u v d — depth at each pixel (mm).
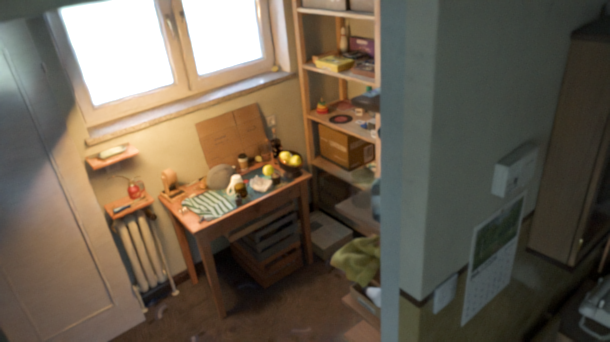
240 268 3160
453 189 879
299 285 2950
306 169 3495
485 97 832
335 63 2791
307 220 2936
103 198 2534
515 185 990
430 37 682
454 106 775
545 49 918
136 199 2546
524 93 928
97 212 2427
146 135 2564
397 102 790
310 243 3044
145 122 2497
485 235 1055
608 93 954
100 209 2433
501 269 1207
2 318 2280
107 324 2659
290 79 3082
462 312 1143
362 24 3010
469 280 1090
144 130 2546
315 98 3292
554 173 1121
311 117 3166
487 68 800
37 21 2041
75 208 2348
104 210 2563
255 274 2993
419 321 996
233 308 2828
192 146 2780
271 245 2900
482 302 1204
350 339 1346
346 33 3169
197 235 2416
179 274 3053
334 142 3195
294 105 3187
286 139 3253
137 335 2713
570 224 1139
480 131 865
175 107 2652
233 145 2896
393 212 918
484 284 1165
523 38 844
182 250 2899
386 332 1127
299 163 2680
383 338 1151
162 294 3007
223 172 2680
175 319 2796
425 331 1036
